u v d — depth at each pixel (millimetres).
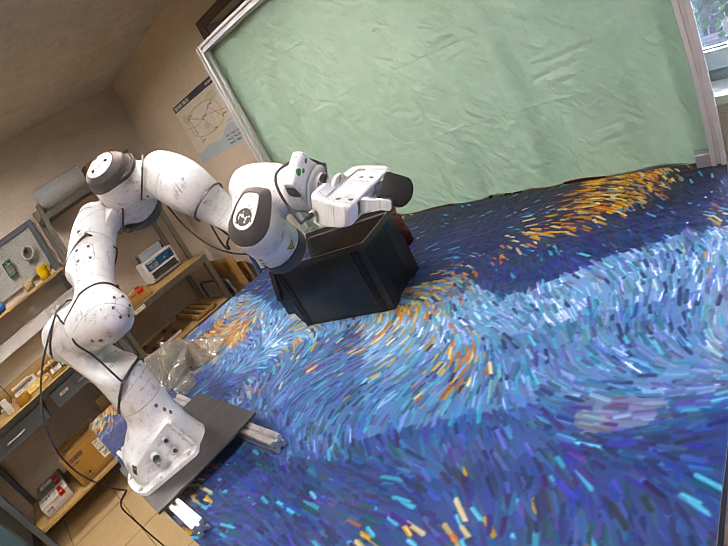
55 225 2883
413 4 1203
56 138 2881
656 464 451
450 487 588
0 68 1671
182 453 882
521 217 1216
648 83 967
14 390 2482
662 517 392
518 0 1032
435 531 535
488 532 497
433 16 1197
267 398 1027
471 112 1321
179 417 901
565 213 1112
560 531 449
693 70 834
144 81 2876
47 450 2689
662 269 740
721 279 631
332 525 619
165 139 3145
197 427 935
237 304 1739
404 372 875
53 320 765
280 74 1662
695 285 658
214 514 744
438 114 1386
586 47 1012
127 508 2386
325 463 749
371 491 648
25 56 1731
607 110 1077
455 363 824
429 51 1280
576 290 827
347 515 625
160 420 864
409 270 1213
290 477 755
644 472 452
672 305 654
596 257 883
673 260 742
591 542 416
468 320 923
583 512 454
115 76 3006
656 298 689
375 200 735
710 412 462
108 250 892
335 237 1302
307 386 995
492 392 713
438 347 893
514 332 817
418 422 736
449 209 1535
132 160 899
